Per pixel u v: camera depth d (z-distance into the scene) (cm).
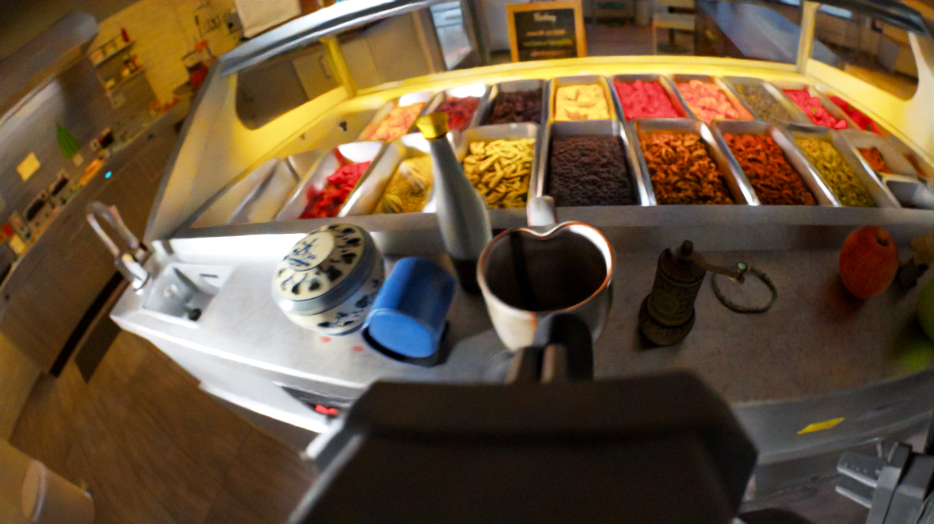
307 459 115.2
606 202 55.7
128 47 242.8
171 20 281.7
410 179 70.7
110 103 242.3
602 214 39.4
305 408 51.2
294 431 66.4
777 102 74.4
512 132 74.7
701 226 32.3
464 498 5.8
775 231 30.1
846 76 60.5
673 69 89.3
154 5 254.7
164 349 55.6
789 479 47.5
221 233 55.9
